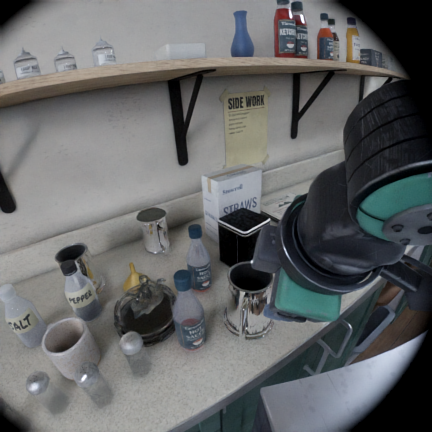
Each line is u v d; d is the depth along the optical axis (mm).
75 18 522
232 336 451
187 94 738
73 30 533
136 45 615
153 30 617
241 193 678
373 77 1147
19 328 432
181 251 722
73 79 375
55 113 594
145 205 822
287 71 775
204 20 665
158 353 437
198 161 852
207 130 820
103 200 748
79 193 705
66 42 538
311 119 1035
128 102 669
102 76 394
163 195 840
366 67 703
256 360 401
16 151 584
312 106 1007
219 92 784
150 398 363
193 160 841
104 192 739
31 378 316
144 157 755
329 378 320
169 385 380
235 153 910
